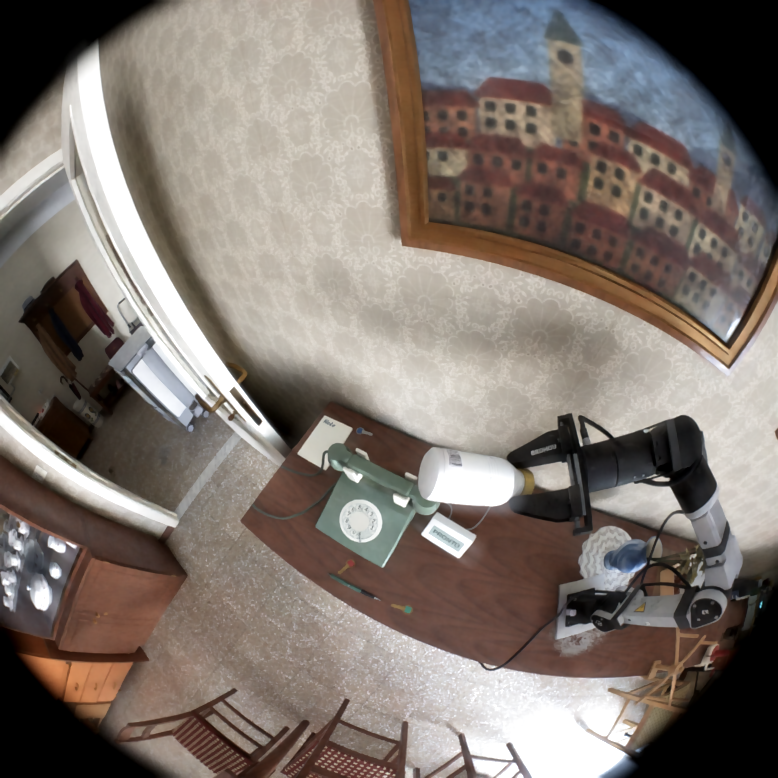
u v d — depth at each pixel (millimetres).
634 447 174
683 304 130
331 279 429
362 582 478
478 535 517
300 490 638
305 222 353
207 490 1503
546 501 223
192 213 454
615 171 102
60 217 769
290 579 1132
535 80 75
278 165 279
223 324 883
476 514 550
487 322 335
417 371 500
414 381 530
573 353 284
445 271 311
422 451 677
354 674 755
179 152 296
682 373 175
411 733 447
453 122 152
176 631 802
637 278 159
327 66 129
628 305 179
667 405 216
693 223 70
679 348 164
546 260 214
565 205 162
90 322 1706
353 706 606
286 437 1739
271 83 156
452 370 446
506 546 486
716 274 75
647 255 135
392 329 449
